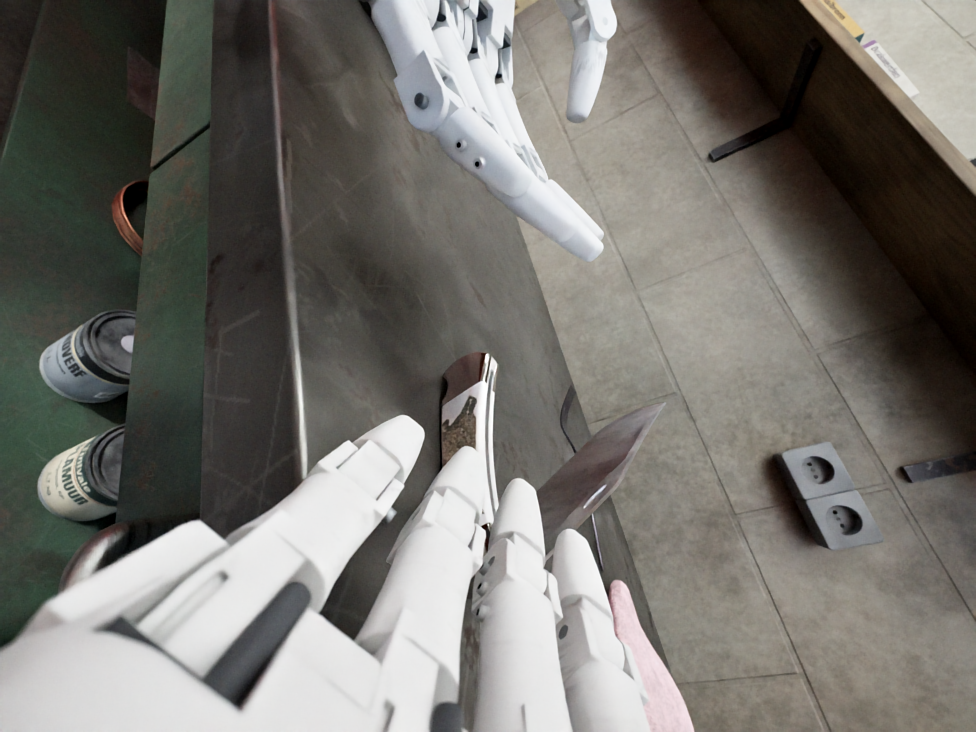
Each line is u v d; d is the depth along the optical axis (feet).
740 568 2.017
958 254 1.705
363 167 0.652
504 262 1.687
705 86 2.749
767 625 1.921
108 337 1.847
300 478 0.320
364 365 0.453
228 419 0.370
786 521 1.990
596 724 0.200
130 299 2.357
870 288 2.090
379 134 0.783
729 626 1.977
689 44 2.880
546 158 3.138
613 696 0.213
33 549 1.655
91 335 1.779
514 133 0.484
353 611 0.317
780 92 2.424
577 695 0.221
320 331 0.402
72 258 2.156
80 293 2.133
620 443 0.456
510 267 1.799
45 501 1.717
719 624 1.995
